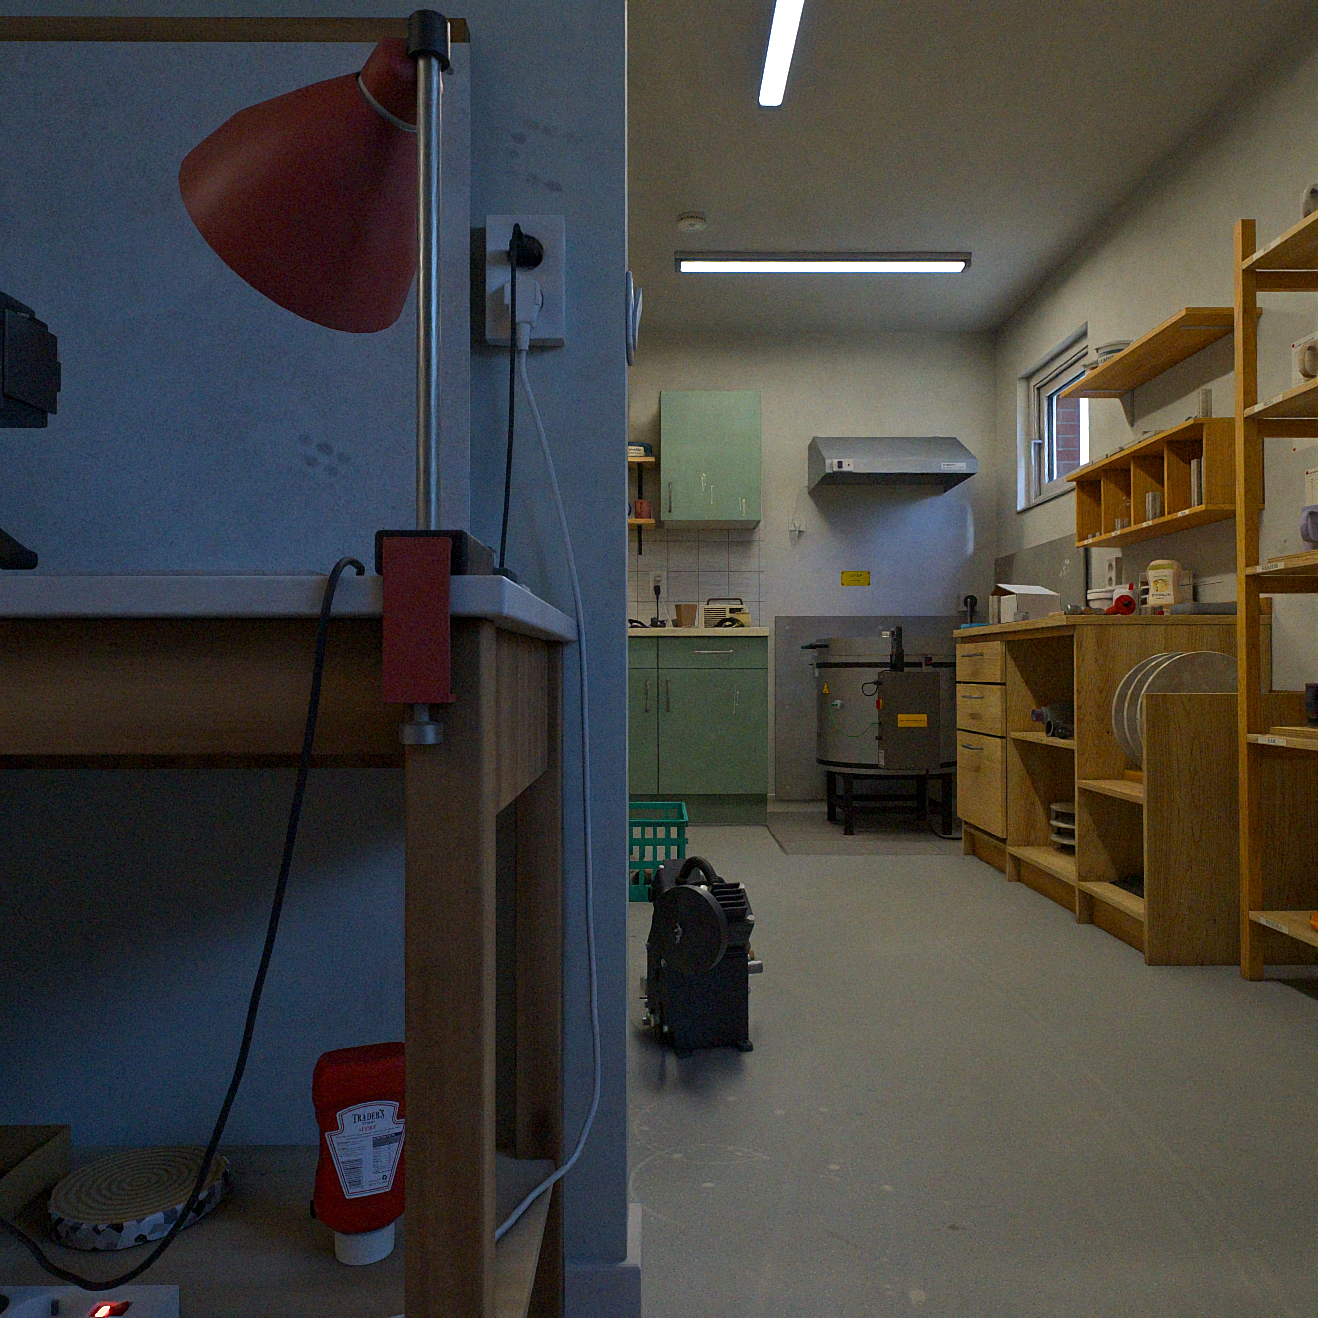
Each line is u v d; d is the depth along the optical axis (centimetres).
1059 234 402.0
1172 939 244.0
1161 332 305.4
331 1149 83.6
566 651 108.8
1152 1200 136.1
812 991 225.0
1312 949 244.2
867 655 434.3
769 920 289.0
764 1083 175.0
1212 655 264.6
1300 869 244.5
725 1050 190.2
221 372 105.4
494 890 61.4
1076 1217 132.0
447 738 57.7
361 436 105.4
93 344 105.3
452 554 56.2
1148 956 243.9
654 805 353.9
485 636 58.3
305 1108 107.9
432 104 58.1
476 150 109.5
